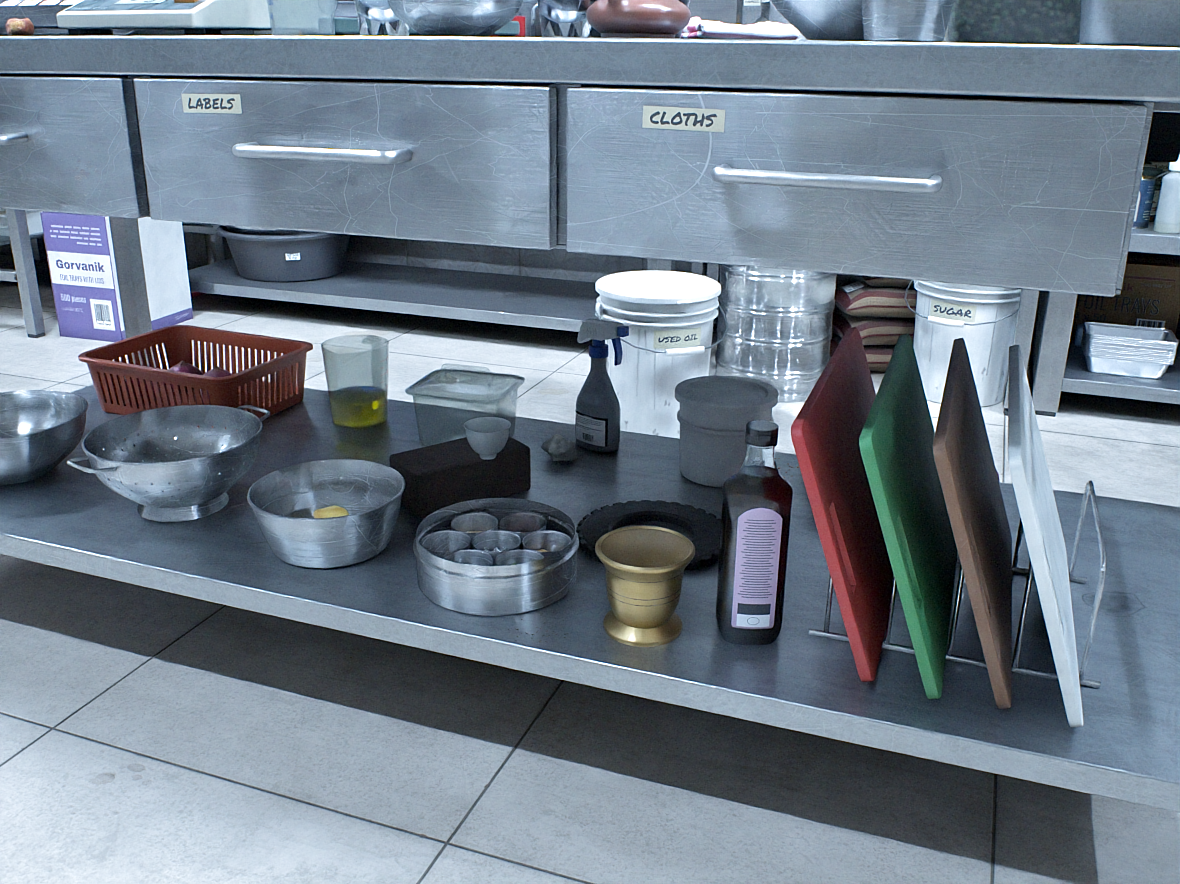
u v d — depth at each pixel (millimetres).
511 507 1468
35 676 1551
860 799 1319
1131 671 1194
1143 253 3005
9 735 1418
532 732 1442
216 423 1673
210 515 1561
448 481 1562
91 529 1512
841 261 935
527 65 974
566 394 2824
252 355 2097
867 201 911
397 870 1198
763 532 1182
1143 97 812
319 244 3547
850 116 893
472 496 1596
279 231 3476
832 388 1244
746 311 2726
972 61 845
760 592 1208
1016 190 867
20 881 1170
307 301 3439
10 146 1222
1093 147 837
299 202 1110
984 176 872
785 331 2712
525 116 993
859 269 932
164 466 1447
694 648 1233
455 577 1283
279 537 1383
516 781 1346
